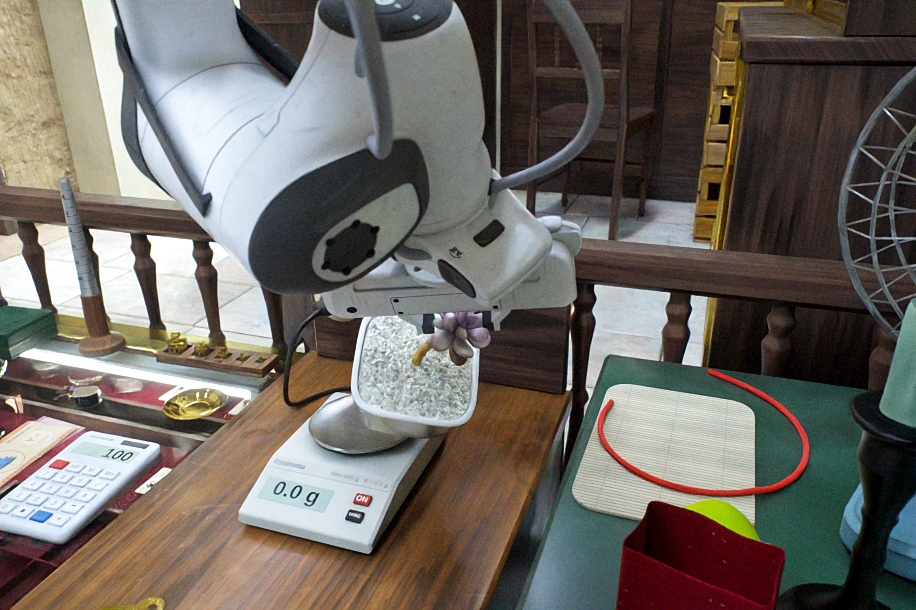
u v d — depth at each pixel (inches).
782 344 33.66
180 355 39.24
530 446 31.99
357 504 26.76
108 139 124.03
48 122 122.74
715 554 19.27
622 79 101.47
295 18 84.21
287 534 27.06
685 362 75.31
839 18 41.65
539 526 33.64
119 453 30.71
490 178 18.62
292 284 15.26
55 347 44.36
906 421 16.18
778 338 33.71
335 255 15.09
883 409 16.61
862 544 18.02
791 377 40.70
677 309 34.68
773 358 33.97
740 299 33.14
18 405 48.81
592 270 34.65
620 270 34.19
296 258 14.60
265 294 42.63
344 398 32.09
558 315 34.32
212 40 15.95
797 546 22.74
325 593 24.38
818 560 22.17
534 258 18.38
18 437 33.17
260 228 14.23
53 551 36.11
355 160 14.54
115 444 31.30
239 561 25.81
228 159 14.68
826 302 31.64
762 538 23.09
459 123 15.91
